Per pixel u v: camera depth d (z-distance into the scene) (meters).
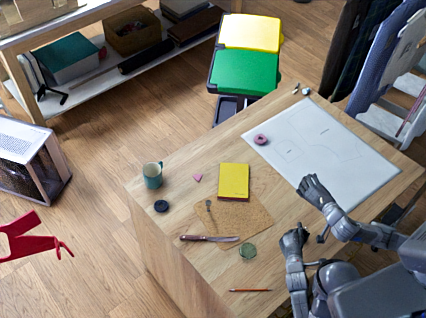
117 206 2.772
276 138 1.973
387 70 1.880
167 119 3.257
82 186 2.863
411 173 1.865
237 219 1.703
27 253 1.487
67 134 3.144
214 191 1.786
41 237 1.435
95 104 3.340
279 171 1.856
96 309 2.361
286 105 2.109
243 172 1.837
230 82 2.330
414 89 2.785
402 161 1.905
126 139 3.125
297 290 1.355
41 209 2.747
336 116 2.069
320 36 3.939
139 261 2.541
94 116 3.261
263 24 2.656
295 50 3.804
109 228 2.672
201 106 3.349
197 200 1.757
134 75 3.304
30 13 2.400
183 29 3.476
